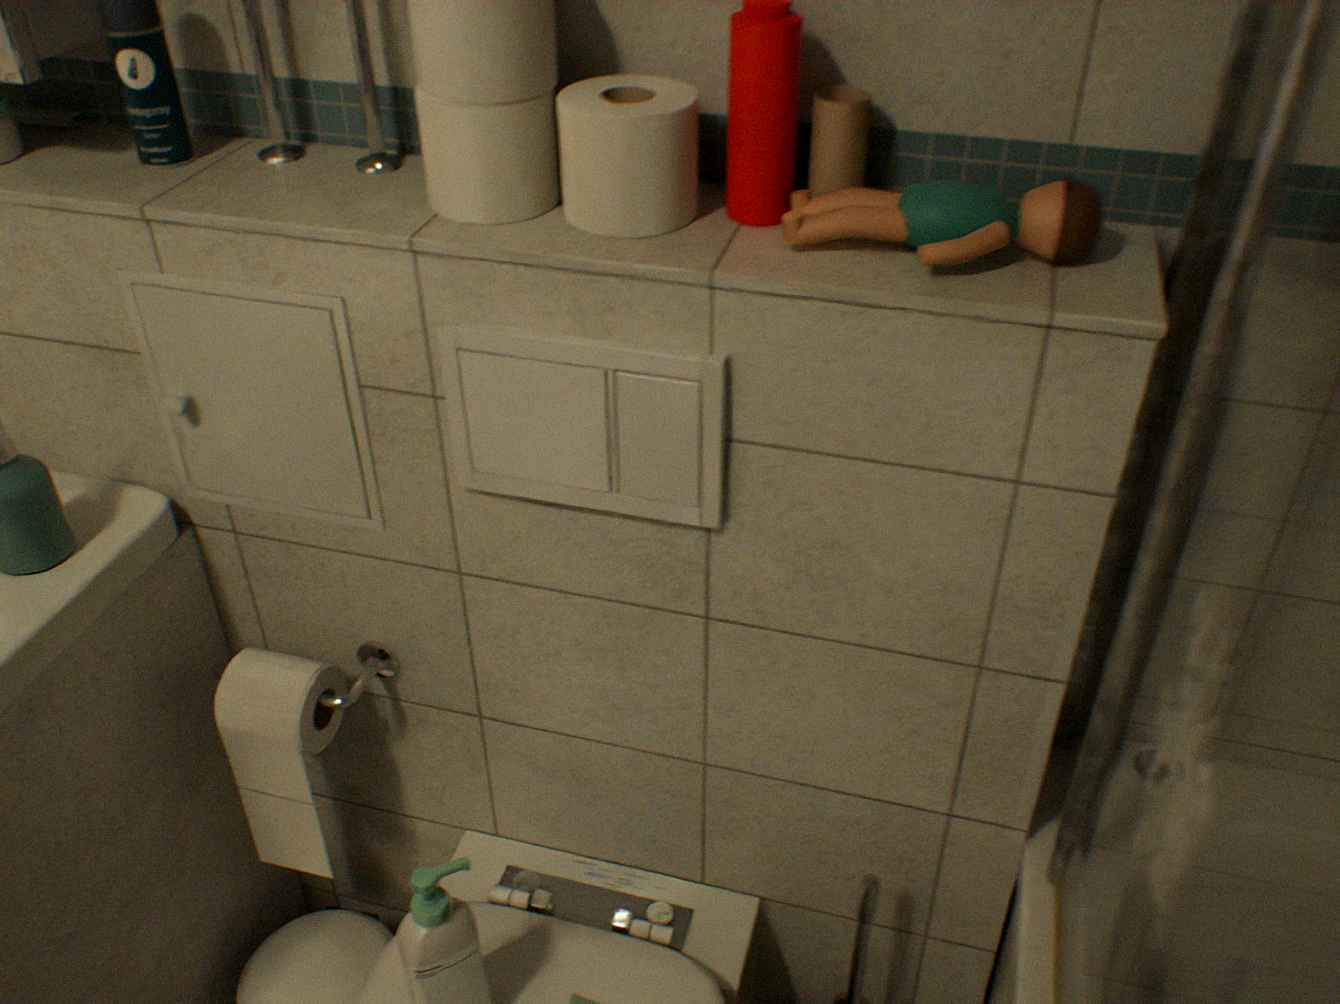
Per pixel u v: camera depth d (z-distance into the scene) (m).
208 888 1.364
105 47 1.138
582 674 1.197
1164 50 0.894
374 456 1.104
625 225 0.944
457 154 0.942
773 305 0.904
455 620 1.202
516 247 0.938
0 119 1.075
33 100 1.195
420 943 1.038
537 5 0.899
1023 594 0.995
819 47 0.960
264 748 1.212
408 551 1.164
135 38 1.013
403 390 1.050
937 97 0.957
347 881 1.543
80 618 1.080
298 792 1.241
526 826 1.370
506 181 0.955
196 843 1.326
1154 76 0.906
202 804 1.325
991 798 1.141
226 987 1.436
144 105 1.044
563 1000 1.169
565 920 1.251
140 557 1.148
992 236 0.874
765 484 1.002
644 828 1.313
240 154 1.111
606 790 1.293
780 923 1.344
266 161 1.093
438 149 0.949
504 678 1.233
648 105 0.917
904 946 1.307
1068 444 0.904
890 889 1.258
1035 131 0.952
